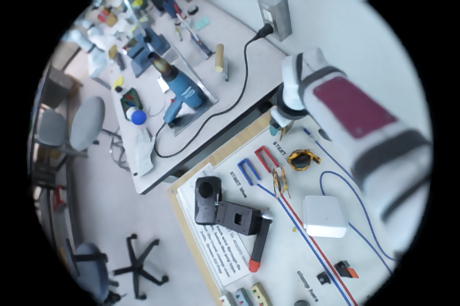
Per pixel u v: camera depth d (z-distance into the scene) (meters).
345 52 0.352
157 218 1.569
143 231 1.588
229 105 0.617
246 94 0.604
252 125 0.532
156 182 0.652
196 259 0.477
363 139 0.108
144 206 1.666
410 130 0.090
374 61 0.297
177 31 0.866
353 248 0.350
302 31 0.433
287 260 0.394
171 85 0.550
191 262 1.330
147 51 0.870
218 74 0.681
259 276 0.406
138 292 1.329
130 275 1.505
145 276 1.307
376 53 0.279
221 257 0.453
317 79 0.171
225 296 0.398
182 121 0.674
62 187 1.974
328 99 0.146
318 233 0.328
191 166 0.902
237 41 0.698
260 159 0.475
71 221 1.799
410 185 0.074
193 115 0.661
